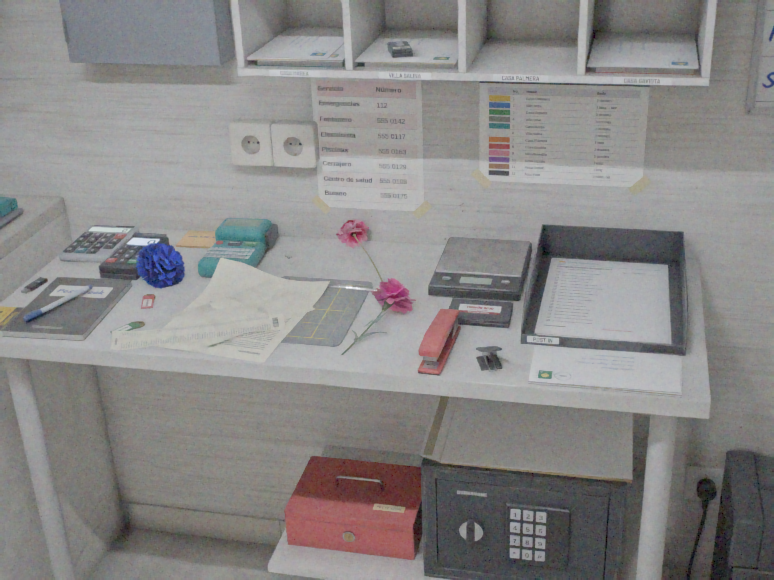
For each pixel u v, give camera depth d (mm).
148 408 2380
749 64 1757
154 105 2038
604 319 1721
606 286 1830
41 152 2142
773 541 1846
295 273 1937
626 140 1860
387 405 2230
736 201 1866
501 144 1915
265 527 2450
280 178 2047
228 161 2056
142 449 2439
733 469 1977
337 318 1762
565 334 1680
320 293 1845
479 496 1811
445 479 1814
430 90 1900
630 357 1607
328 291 1857
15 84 2086
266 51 1731
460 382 1573
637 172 1881
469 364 1615
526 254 1910
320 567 1952
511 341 1675
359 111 1948
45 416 2161
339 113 1958
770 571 1879
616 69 1587
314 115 1971
